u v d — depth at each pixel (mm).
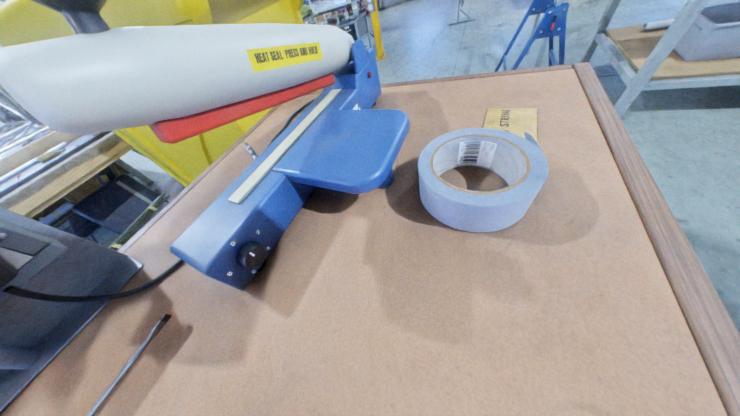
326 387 157
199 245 200
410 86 434
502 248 187
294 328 189
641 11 2186
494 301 163
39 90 106
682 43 1250
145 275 283
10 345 237
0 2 9268
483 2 3851
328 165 222
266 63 199
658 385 119
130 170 2448
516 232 192
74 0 116
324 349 173
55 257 230
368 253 218
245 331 199
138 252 318
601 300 148
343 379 157
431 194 200
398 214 239
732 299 752
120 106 130
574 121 259
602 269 159
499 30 2838
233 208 223
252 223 211
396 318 173
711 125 1190
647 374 122
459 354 149
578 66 327
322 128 278
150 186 2580
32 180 1087
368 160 210
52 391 212
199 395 175
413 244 211
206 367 188
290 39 223
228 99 188
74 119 118
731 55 1132
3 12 498
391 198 256
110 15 453
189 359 196
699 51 1164
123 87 127
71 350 237
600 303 147
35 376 226
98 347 230
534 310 154
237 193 232
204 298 235
